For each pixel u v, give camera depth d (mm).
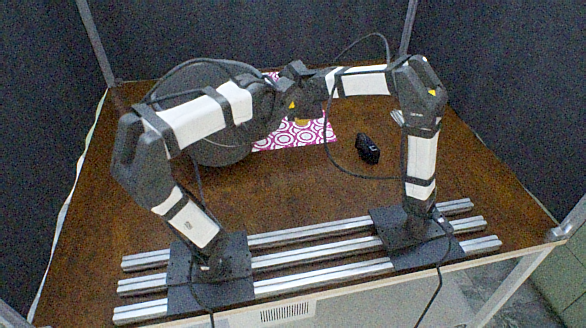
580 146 917
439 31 1456
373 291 1513
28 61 935
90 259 902
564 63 931
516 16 1066
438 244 911
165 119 543
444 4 1398
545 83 1000
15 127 843
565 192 978
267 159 1195
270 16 1502
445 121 1373
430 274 944
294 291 844
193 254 773
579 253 1443
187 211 654
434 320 1423
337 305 1465
